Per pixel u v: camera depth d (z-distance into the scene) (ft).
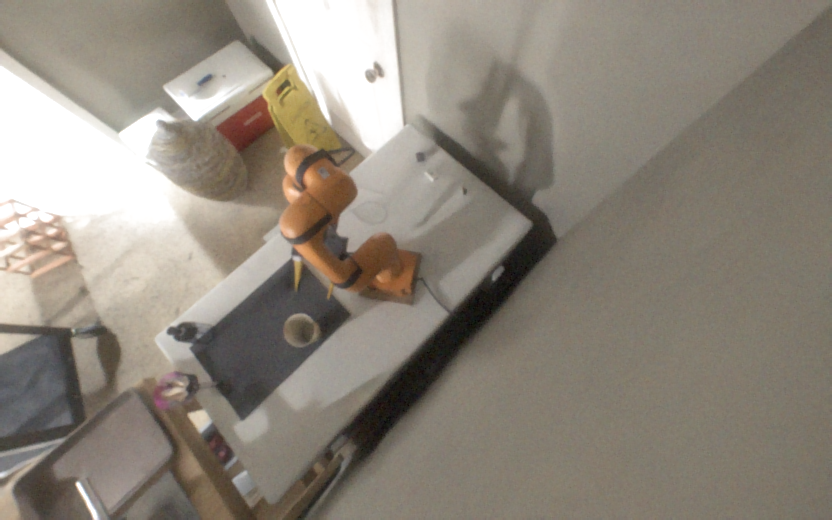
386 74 3.983
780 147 0.629
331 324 3.153
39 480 2.695
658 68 1.824
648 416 0.358
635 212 1.259
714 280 0.456
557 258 2.343
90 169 7.106
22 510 2.566
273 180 6.979
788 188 0.491
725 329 0.365
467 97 3.178
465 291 3.259
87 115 6.186
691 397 0.330
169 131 5.217
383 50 3.665
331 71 5.191
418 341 3.107
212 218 6.701
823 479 0.203
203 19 6.504
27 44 5.153
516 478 0.489
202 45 6.777
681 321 0.444
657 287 0.586
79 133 7.412
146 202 6.836
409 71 3.583
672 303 0.500
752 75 1.506
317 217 1.884
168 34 6.271
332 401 2.942
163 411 2.845
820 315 0.289
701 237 0.597
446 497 0.660
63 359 5.200
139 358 5.818
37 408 4.999
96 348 5.886
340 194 1.929
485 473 0.592
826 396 0.237
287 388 2.981
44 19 5.108
